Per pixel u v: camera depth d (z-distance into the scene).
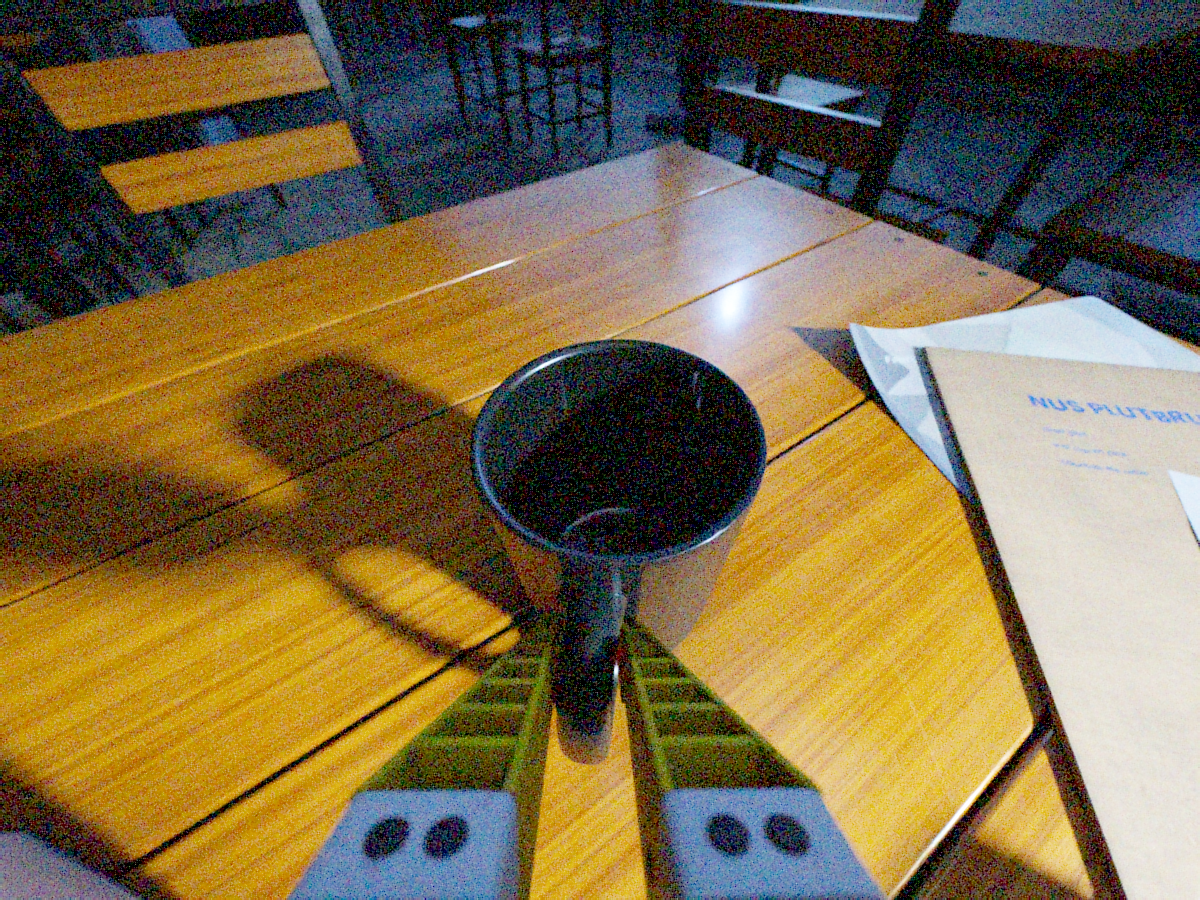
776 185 0.446
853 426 0.242
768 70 1.211
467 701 0.073
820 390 0.261
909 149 2.400
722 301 0.322
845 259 0.351
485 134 2.873
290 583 0.198
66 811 0.150
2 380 0.300
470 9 5.086
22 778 0.156
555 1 6.308
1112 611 0.172
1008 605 0.179
